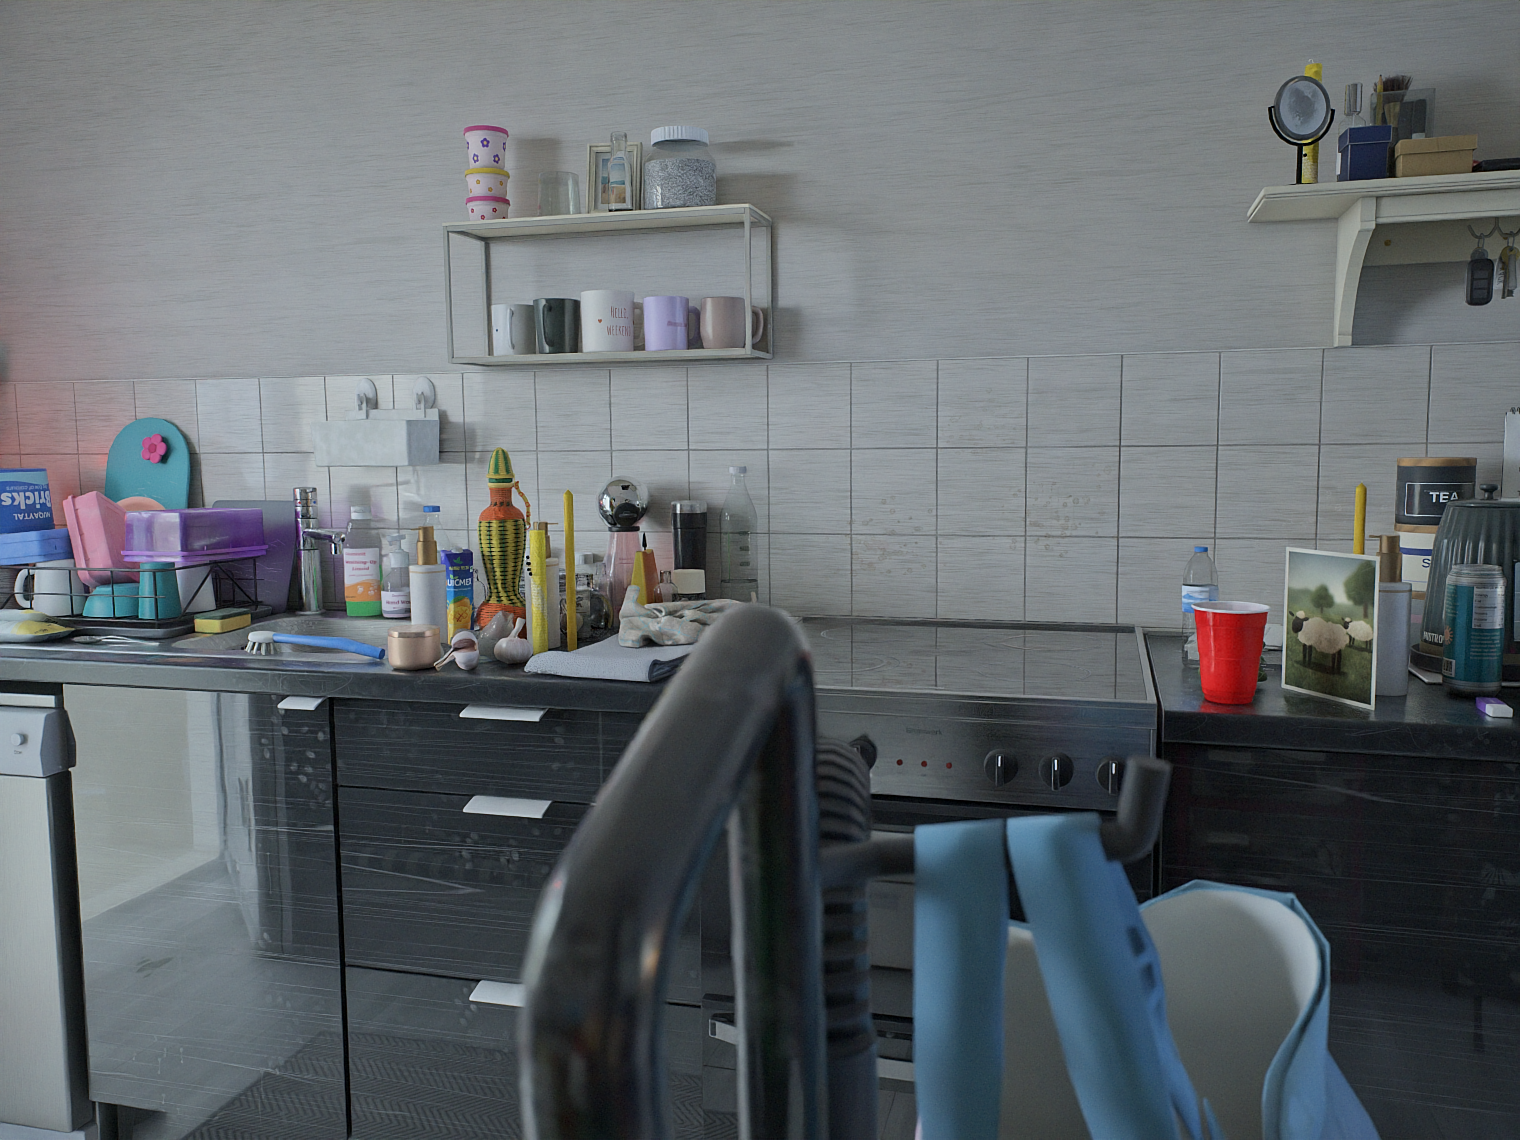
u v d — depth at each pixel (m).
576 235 2.309
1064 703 1.525
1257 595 2.051
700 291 2.265
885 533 2.210
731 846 0.349
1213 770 1.535
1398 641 1.591
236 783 1.938
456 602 2.016
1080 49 2.046
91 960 2.051
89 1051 2.072
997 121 2.093
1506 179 1.722
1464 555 1.689
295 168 2.466
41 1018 2.059
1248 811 1.529
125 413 2.628
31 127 2.626
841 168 2.173
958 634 2.029
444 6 2.345
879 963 1.650
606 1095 0.215
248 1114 1.996
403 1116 1.923
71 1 2.567
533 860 1.815
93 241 2.614
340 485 2.505
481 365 2.359
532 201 2.337
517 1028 1.852
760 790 0.337
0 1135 2.152
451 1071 1.891
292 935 1.938
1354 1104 0.536
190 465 2.597
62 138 2.608
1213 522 2.058
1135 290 2.061
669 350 2.147
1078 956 0.355
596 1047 0.214
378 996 1.913
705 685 0.284
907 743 1.589
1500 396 1.926
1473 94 1.902
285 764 1.909
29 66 2.611
